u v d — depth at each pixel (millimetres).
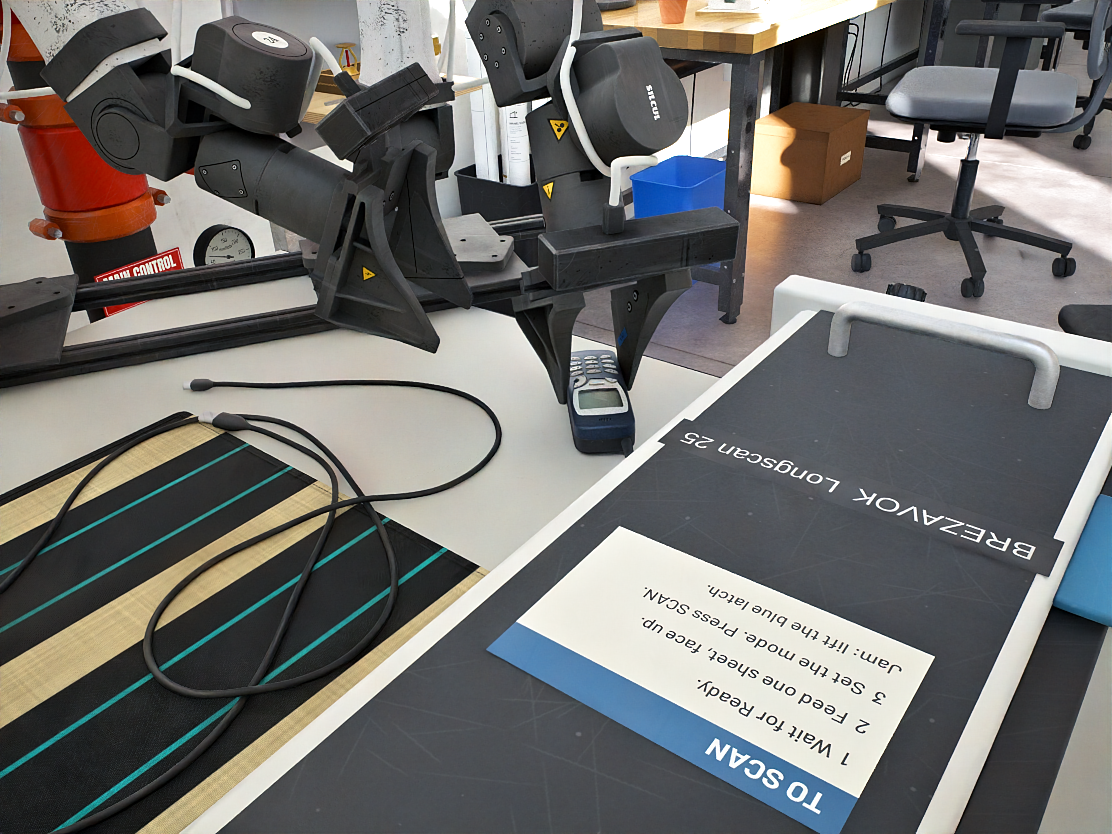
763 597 405
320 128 573
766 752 335
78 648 503
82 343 793
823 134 3239
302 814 322
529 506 601
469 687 368
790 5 2396
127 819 410
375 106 586
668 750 338
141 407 735
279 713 459
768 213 3311
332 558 560
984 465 484
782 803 317
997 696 356
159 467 654
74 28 615
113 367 793
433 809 321
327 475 642
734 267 2453
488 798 324
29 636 513
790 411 538
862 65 4709
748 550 433
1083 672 410
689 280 627
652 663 374
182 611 525
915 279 2759
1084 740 429
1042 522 442
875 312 565
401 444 672
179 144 640
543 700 361
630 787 325
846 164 3446
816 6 2424
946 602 398
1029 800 355
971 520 444
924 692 356
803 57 3849
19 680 485
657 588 412
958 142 3986
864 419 527
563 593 412
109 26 620
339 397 736
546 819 316
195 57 617
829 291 665
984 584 406
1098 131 4043
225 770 431
